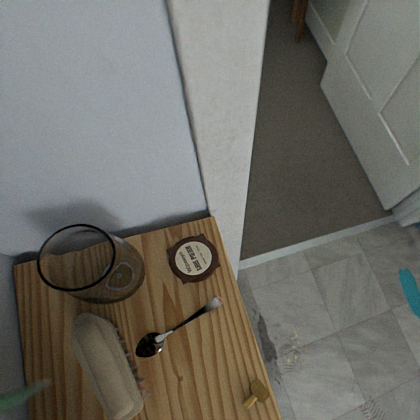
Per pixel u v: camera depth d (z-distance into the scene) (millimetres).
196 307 338
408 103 960
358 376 976
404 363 1019
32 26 134
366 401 952
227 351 327
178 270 330
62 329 306
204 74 177
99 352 267
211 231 374
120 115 197
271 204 1152
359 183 1266
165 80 184
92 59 157
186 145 251
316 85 1435
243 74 187
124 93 183
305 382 940
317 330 1007
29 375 287
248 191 1155
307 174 1234
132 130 214
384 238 1188
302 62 1475
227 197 351
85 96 176
